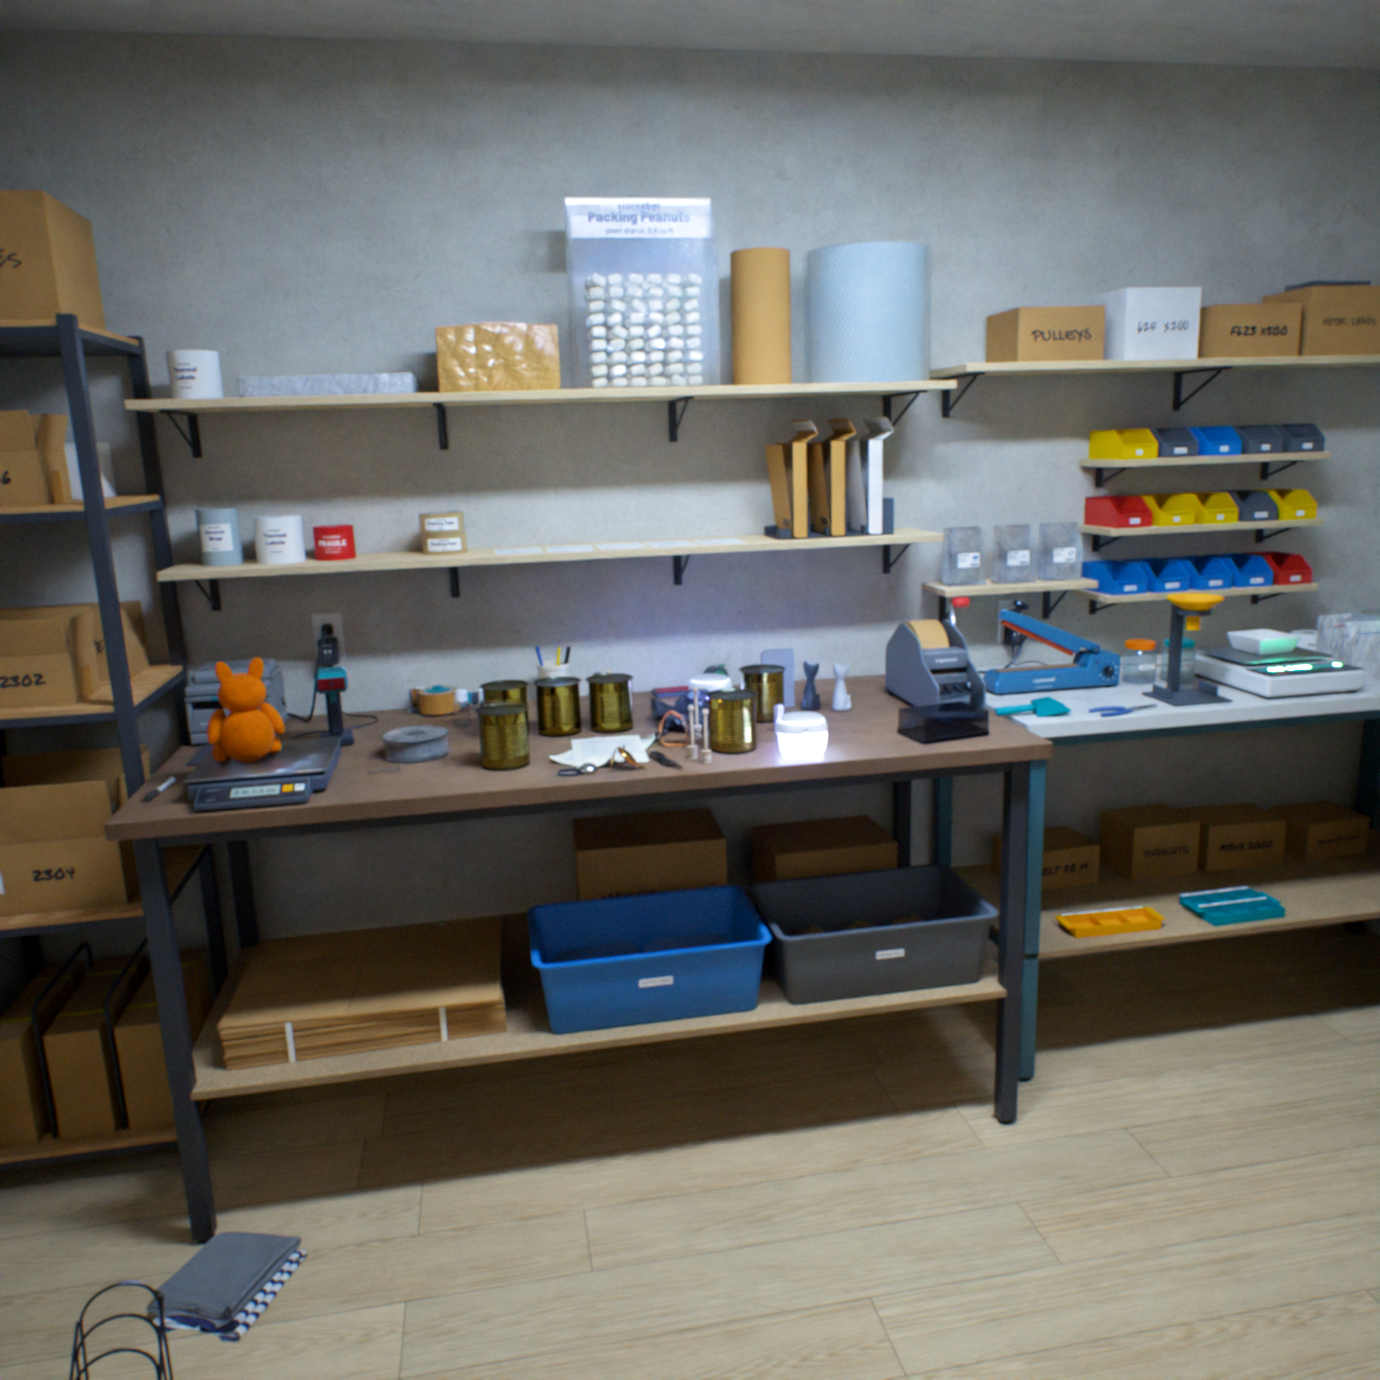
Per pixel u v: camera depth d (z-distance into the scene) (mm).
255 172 2504
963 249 2835
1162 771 3264
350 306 2598
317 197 2537
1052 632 2736
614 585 2850
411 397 2382
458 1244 2216
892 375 2572
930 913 2735
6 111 2392
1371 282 3062
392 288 2606
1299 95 2913
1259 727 2619
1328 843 3123
